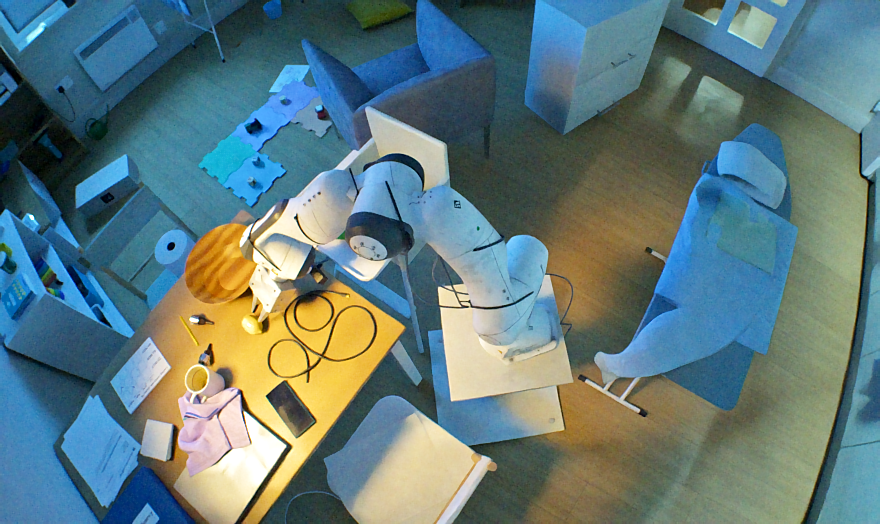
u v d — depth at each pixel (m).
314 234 0.809
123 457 0.979
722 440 1.716
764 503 1.562
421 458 1.300
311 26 3.133
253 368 1.145
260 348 1.175
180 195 2.333
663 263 2.149
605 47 2.127
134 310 1.969
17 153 1.993
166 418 1.055
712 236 1.219
